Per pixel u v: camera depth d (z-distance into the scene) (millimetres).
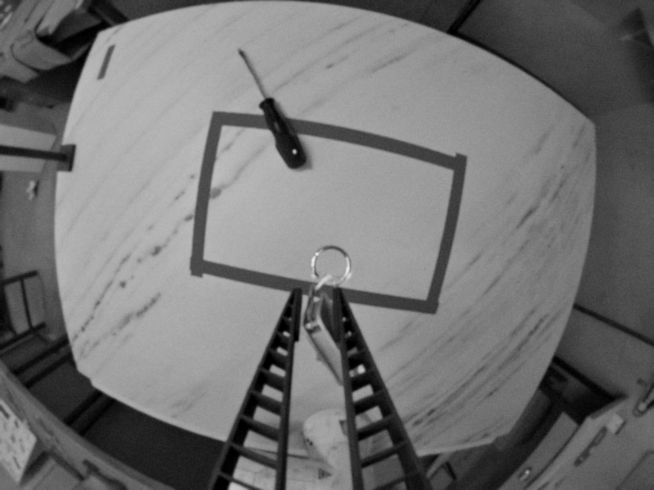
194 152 328
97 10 258
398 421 61
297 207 347
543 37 562
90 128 304
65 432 323
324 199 347
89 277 350
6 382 294
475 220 359
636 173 569
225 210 344
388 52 313
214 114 320
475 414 430
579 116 331
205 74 307
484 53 312
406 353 390
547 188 355
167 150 324
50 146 910
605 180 794
